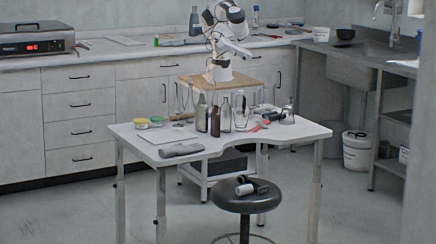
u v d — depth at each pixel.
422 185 1.294
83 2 4.942
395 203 4.486
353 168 5.042
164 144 3.224
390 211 4.362
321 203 4.459
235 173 4.517
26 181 4.531
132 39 5.039
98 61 4.455
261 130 3.468
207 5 4.079
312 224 3.632
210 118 3.652
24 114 4.333
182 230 4.033
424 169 1.284
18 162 4.396
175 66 4.791
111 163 4.736
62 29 4.393
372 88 4.669
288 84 5.344
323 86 5.530
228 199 3.210
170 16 5.323
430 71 1.257
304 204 4.437
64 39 4.406
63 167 4.562
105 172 4.810
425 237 1.304
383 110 5.272
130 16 5.154
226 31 3.610
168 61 4.753
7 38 4.229
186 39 4.867
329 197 4.557
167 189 4.627
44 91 4.360
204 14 3.969
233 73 4.609
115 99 4.632
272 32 5.484
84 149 4.606
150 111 4.784
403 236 1.372
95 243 3.850
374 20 4.821
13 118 4.304
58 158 4.528
